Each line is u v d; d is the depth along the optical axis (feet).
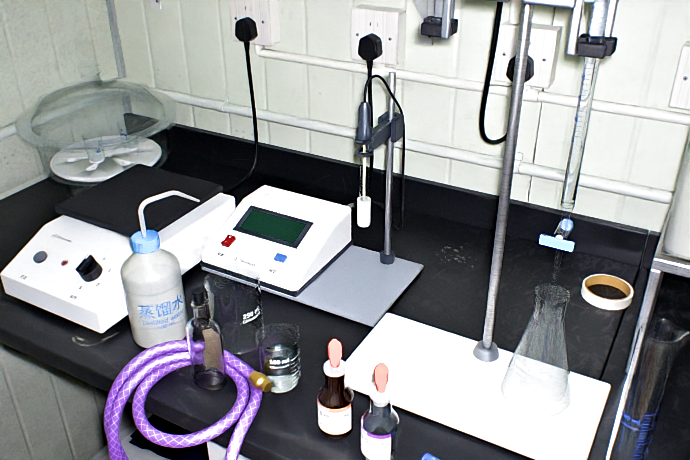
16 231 3.913
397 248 3.718
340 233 3.526
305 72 4.181
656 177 3.418
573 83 3.421
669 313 3.199
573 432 2.508
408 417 2.647
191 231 3.413
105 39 4.760
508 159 2.438
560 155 3.614
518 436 2.494
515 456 2.477
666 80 3.204
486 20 3.497
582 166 3.580
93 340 3.066
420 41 3.702
